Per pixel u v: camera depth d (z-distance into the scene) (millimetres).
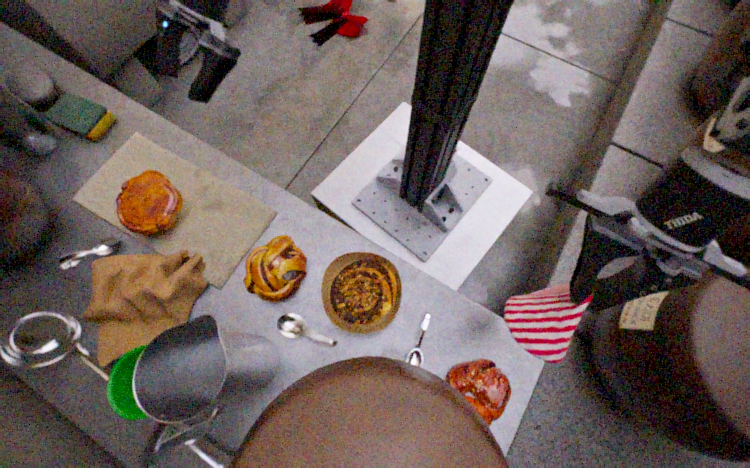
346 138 1343
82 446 547
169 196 567
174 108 1382
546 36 1533
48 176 633
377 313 524
